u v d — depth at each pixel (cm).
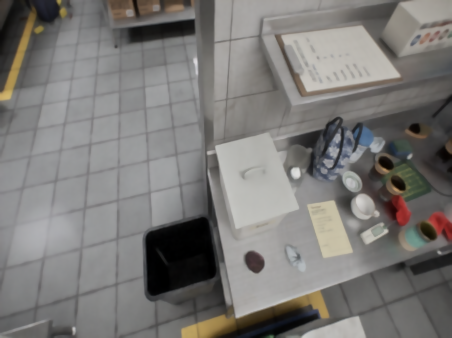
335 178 112.2
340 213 103.9
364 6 69.6
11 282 165.5
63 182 203.2
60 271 169.8
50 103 245.6
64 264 172.1
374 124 122.8
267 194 84.0
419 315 162.8
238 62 74.7
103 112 241.8
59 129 230.0
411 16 59.3
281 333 138.9
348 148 96.1
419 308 164.8
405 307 164.9
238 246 95.9
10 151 216.5
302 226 100.6
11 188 199.2
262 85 84.8
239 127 99.4
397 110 120.3
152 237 131.2
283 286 89.3
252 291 88.2
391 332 157.6
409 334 157.3
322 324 110.0
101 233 183.4
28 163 211.1
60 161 213.0
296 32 68.4
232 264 92.6
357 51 64.7
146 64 278.7
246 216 79.9
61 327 140.0
